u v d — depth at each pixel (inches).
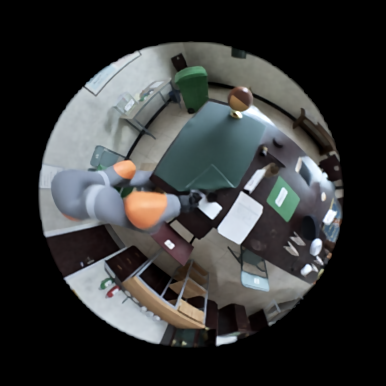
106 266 33.83
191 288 34.94
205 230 33.95
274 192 19.15
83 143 27.83
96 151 38.93
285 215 17.90
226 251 49.06
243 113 20.96
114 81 17.45
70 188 5.80
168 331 16.86
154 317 23.10
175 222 57.26
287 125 36.88
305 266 12.28
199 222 34.57
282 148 18.07
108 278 30.19
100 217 7.39
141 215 8.73
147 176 29.46
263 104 41.25
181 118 58.17
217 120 23.19
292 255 15.78
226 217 21.97
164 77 36.40
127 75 19.43
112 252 53.99
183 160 25.53
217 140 23.25
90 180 9.59
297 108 22.79
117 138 48.80
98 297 16.89
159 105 57.01
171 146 26.65
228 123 22.37
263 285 17.73
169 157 26.62
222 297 46.81
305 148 33.17
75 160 27.73
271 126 18.64
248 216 20.50
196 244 53.74
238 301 42.68
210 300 48.43
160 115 63.49
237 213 21.22
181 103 58.88
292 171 17.32
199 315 18.39
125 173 18.59
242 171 21.64
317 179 13.65
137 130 59.43
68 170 5.50
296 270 14.01
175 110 59.91
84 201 6.25
